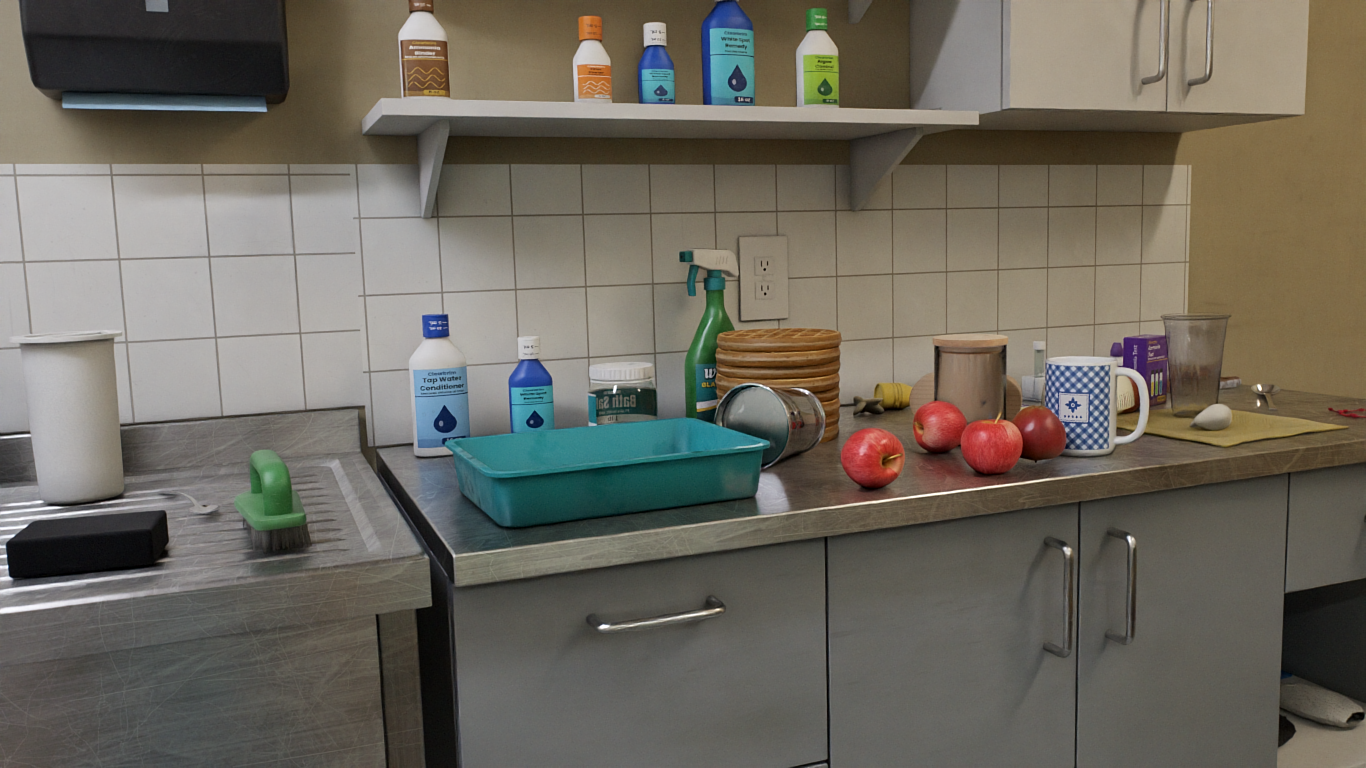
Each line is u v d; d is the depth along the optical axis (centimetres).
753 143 176.4
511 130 153.8
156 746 94.8
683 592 113.3
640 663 112.3
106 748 93.3
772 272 178.8
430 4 142.3
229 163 148.5
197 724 95.8
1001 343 145.2
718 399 159.2
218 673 96.0
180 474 145.2
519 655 107.5
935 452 143.1
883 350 188.8
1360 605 179.8
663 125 153.1
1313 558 147.0
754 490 120.2
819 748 121.4
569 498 111.3
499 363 164.5
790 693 119.3
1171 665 139.5
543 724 109.1
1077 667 134.1
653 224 171.2
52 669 91.2
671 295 173.5
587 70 148.2
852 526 117.0
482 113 137.4
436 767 122.7
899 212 187.2
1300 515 145.3
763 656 117.5
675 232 172.6
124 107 136.0
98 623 91.5
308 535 107.1
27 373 127.0
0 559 107.0
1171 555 137.6
